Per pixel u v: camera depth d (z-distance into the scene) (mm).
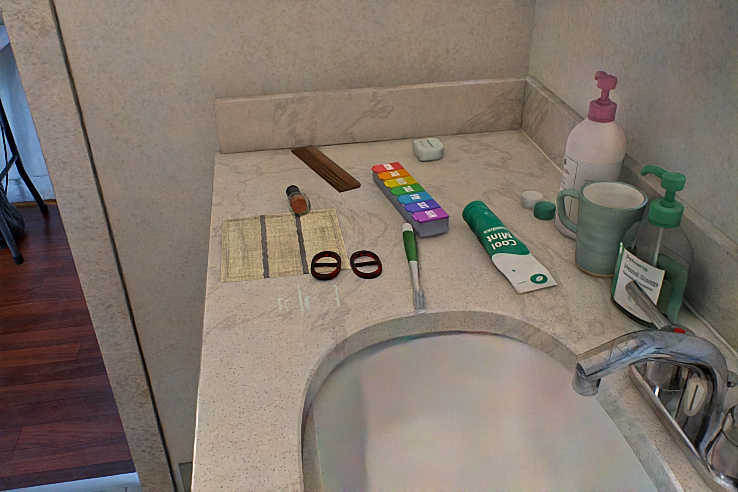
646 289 687
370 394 774
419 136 1161
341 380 738
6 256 2489
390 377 780
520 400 776
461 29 1117
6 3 976
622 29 857
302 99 1094
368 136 1146
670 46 760
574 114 996
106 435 1736
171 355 1369
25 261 2457
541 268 797
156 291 1284
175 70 1077
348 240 877
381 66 1127
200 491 547
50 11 991
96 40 1035
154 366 1376
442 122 1154
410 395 794
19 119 2665
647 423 599
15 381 1915
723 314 688
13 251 2420
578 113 1001
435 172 1045
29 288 2309
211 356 688
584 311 739
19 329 2118
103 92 1077
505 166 1058
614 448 651
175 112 1112
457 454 777
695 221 722
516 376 771
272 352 691
